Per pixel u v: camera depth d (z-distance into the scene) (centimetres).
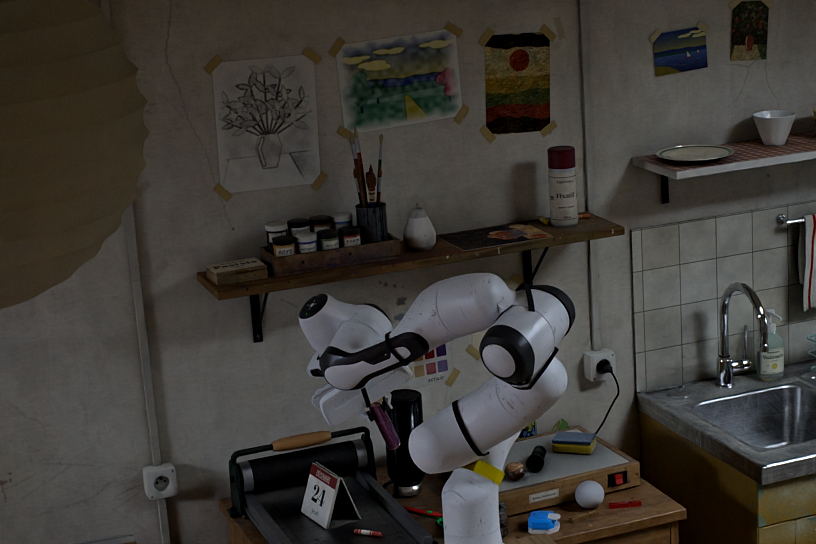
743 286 412.2
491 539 321.7
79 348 374.5
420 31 386.6
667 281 424.9
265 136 378.8
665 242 422.1
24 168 142.7
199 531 394.9
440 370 408.1
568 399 423.1
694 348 432.3
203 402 388.0
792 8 420.9
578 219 404.8
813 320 443.8
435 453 310.3
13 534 378.7
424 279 401.2
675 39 410.6
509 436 309.9
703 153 409.5
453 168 397.4
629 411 430.5
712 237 426.7
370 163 389.5
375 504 376.7
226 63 371.7
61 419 376.7
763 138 416.0
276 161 381.0
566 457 388.7
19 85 142.2
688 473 409.3
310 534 362.9
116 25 361.3
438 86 391.2
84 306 372.7
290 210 385.1
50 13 147.0
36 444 375.9
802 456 379.5
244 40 372.2
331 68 380.9
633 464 382.1
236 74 373.1
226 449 392.7
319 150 384.3
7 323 367.4
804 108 428.9
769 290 436.6
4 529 377.7
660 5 407.4
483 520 319.9
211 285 367.8
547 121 403.3
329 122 383.7
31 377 372.0
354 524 366.6
